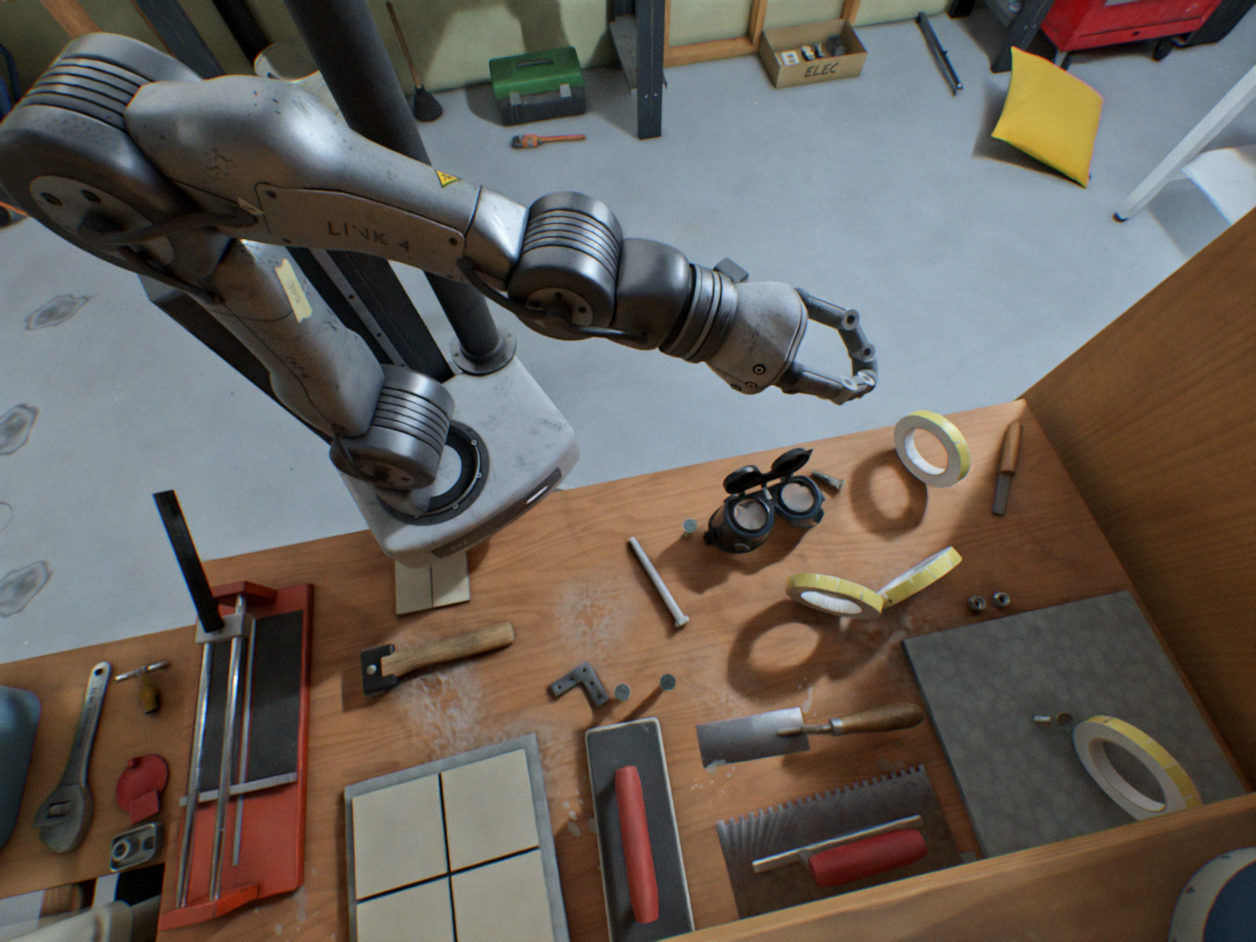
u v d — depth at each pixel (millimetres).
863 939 267
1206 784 652
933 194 2182
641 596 773
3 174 241
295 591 773
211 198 257
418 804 658
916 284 1999
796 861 637
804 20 2583
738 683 723
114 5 2046
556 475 681
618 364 1891
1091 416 816
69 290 2097
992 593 761
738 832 654
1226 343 629
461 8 2271
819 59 2551
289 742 692
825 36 2567
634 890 572
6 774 743
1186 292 659
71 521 1706
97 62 245
